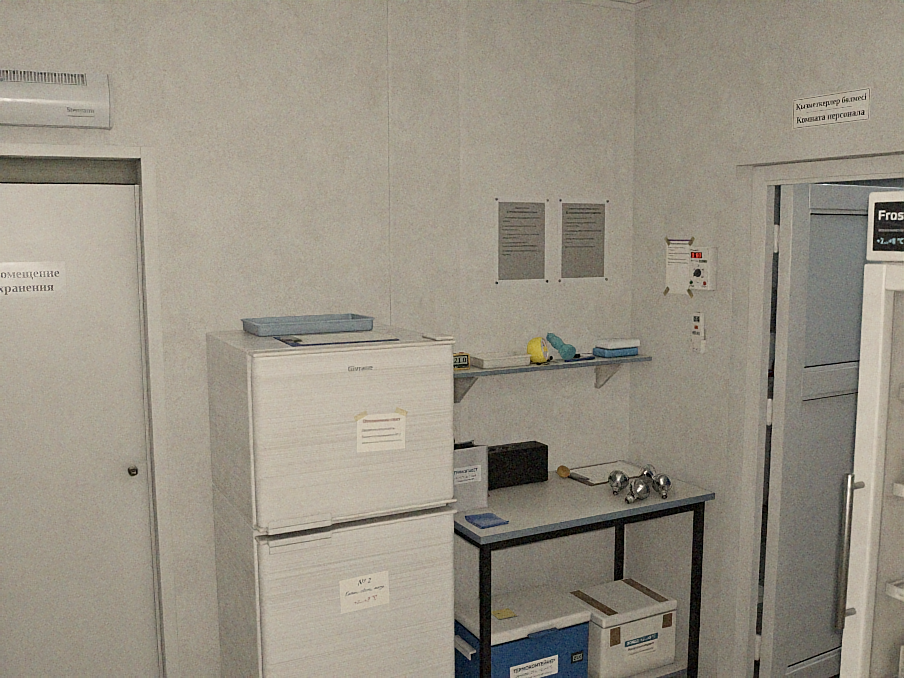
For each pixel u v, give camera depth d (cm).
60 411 274.6
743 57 303.2
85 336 275.8
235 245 288.6
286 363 233.7
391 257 313.5
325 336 264.3
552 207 343.9
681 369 341.6
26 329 267.6
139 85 269.5
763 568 471.6
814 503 335.5
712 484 329.8
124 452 285.0
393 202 312.8
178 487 288.1
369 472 248.2
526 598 330.2
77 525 280.4
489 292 334.8
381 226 311.7
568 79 341.2
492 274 334.6
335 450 242.7
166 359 282.1
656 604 333.0
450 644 266.6
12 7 250.8
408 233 316.8
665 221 344.8
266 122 289.0
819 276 323.6
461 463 304.0
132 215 278.6
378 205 310.3
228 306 289.6
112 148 265.1
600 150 351.6
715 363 324.9
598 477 345.0
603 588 348.6
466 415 335.5
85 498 280.7
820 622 345.5
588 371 360.2
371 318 281.9
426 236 320.2
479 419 338.6
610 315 362.4
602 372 357.7
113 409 282.0
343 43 298.2
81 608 283.5
